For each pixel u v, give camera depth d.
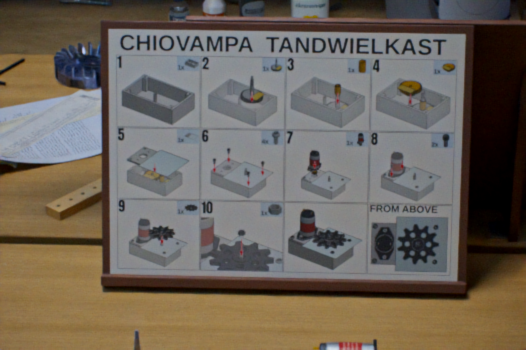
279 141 1.768
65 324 1.736
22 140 2.166
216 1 3.847
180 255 1.798
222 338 1.709
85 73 2.332
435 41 1.739
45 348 1.692
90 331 1.723
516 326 1.729
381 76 1.749
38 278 1.827
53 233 1.926
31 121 2.221
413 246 1.783
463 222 1.775
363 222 1.780
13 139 2.168
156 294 1.794
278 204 1.781
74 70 2.326
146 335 1.715
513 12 4.091
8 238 1.925
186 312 1.758
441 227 1.777
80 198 1.981
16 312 1.759
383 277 1.791
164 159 1.778
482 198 1.962
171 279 1.790
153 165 1.780
